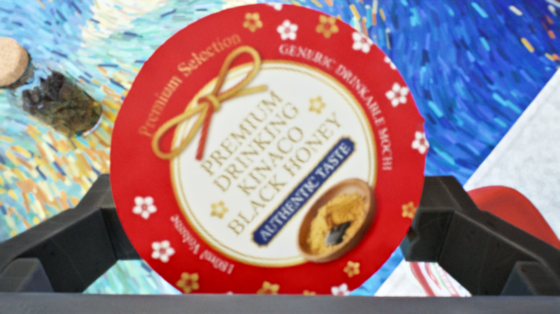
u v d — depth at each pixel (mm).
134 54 456
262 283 84
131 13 476
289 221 83
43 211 405
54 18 485
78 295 55
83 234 83
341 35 81
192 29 77
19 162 426
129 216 79
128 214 79
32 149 430
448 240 89
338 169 83
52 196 410
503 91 398
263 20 79
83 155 421
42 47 473
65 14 485
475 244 82
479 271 83
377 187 85
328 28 80
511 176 367
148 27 467
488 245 80
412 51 422
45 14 488
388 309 53
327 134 82
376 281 353
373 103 83
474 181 369
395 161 84
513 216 200
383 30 434
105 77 450
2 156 431
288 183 82
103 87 446
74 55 464
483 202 202
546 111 383
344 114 82
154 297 55
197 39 77
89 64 458
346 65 81
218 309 53
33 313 52
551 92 389
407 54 422
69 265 82
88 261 87
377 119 83
